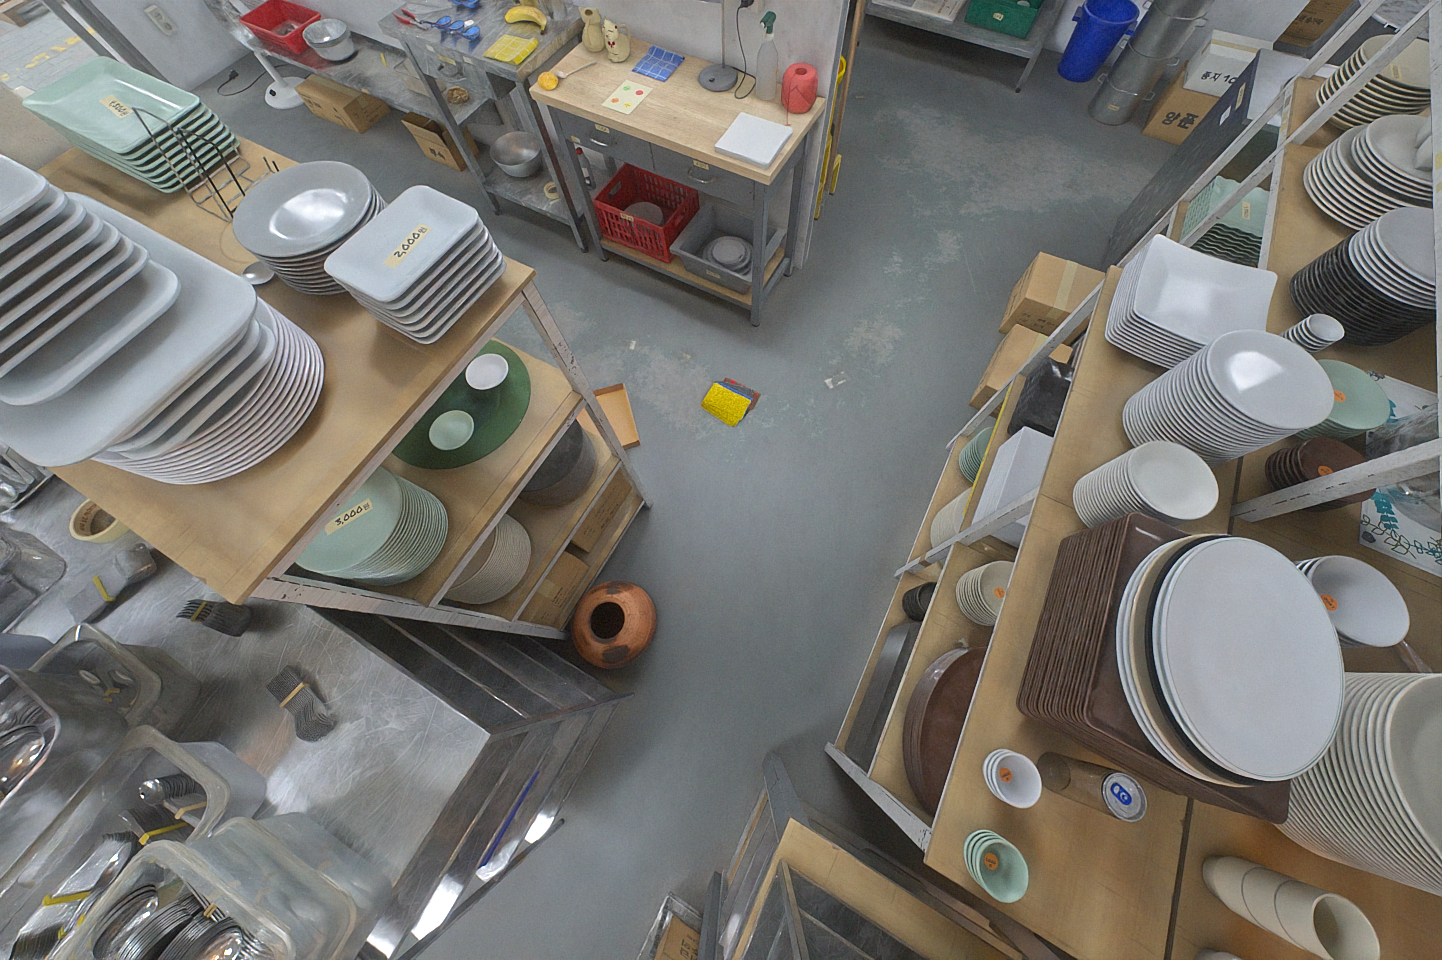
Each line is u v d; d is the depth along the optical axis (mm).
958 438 1999
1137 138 2942
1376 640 751
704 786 1671
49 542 878
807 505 2060
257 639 809
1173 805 768
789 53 1723
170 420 561
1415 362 1081
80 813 696
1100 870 737
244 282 560
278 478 701
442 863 827
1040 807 769
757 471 2123
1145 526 757
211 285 562
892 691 1441
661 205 2530
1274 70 1802
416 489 985
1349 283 1030
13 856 598
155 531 672
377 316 761
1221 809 765
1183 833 762
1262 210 1681
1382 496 960
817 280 2538
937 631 1276
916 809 1125
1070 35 3197
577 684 1600
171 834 678
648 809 1647
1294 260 1200
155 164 874
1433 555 914
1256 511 916
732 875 1448
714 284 2356
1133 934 708
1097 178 2811
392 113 3114
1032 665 813
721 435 2193
